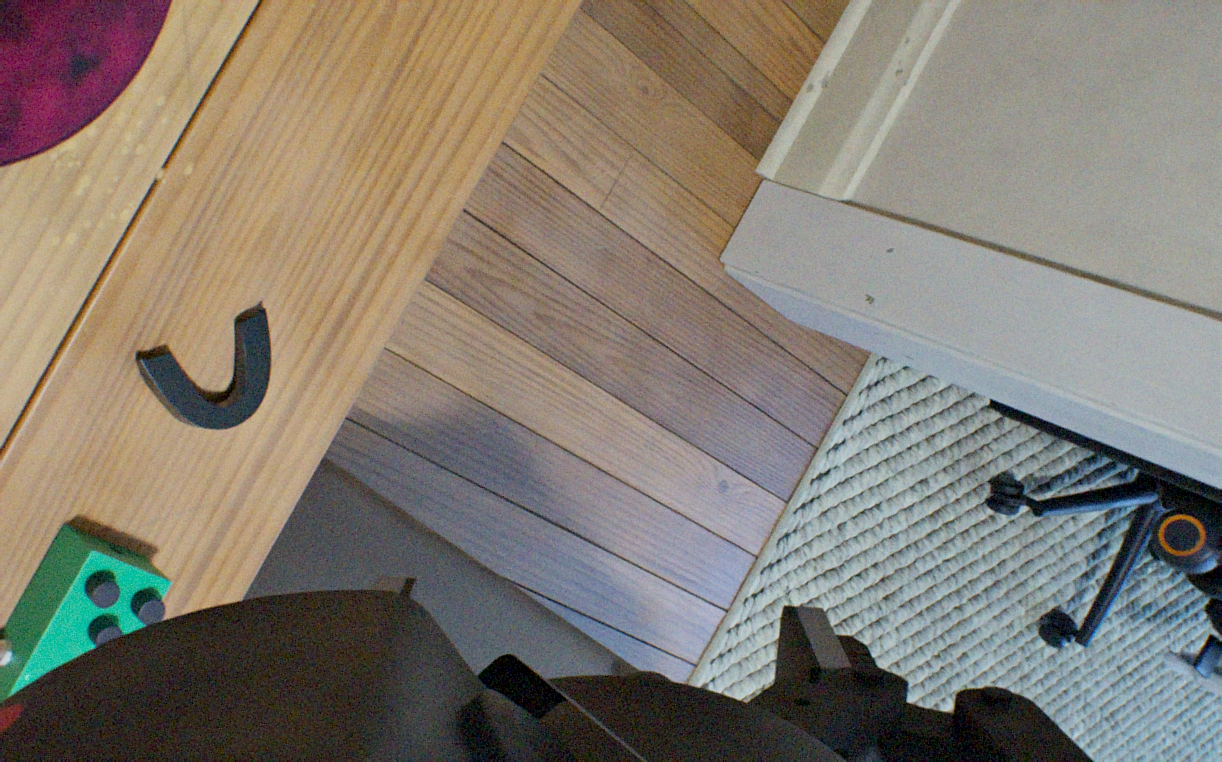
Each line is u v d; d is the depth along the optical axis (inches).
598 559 78.14
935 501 93.88
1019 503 95.34
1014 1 72.75
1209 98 64.33
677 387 77.96
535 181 68.85
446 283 67.58
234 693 3.35
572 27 67.60
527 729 3.98
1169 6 67.30
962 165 70.93
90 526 28.31
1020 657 104.97
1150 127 65.56
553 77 67.78
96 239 26.79
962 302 67.06
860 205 73.73
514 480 73.26
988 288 66.51
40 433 27.19
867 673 9.53
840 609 91.52
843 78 76.34
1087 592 108.23
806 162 75.69
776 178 76.51
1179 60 65.94
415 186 30.41
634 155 71.85
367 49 28.88
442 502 71.01
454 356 68.99
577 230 71.11
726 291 78.04
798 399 83.74
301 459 30.67
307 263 29.46
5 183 25.53
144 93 26.54
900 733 9.36
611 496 77.41
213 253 28.21
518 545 74.61
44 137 22.37
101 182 26.54
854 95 75.46
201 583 30.10
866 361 86.25
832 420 85.97
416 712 3.53
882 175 73.61
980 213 69.28
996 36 72.61
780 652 11.24
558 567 76.64
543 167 68.90
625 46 69.83
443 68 30.00
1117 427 62.97
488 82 30.72
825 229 73.41
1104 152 66.50
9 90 21.65
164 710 3.29
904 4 75.75
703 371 79.05
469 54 30.26
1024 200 68.10
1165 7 67.41
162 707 3.32
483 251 68.27
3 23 21.26
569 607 78.57
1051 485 101.35
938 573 96.34
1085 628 102.13
